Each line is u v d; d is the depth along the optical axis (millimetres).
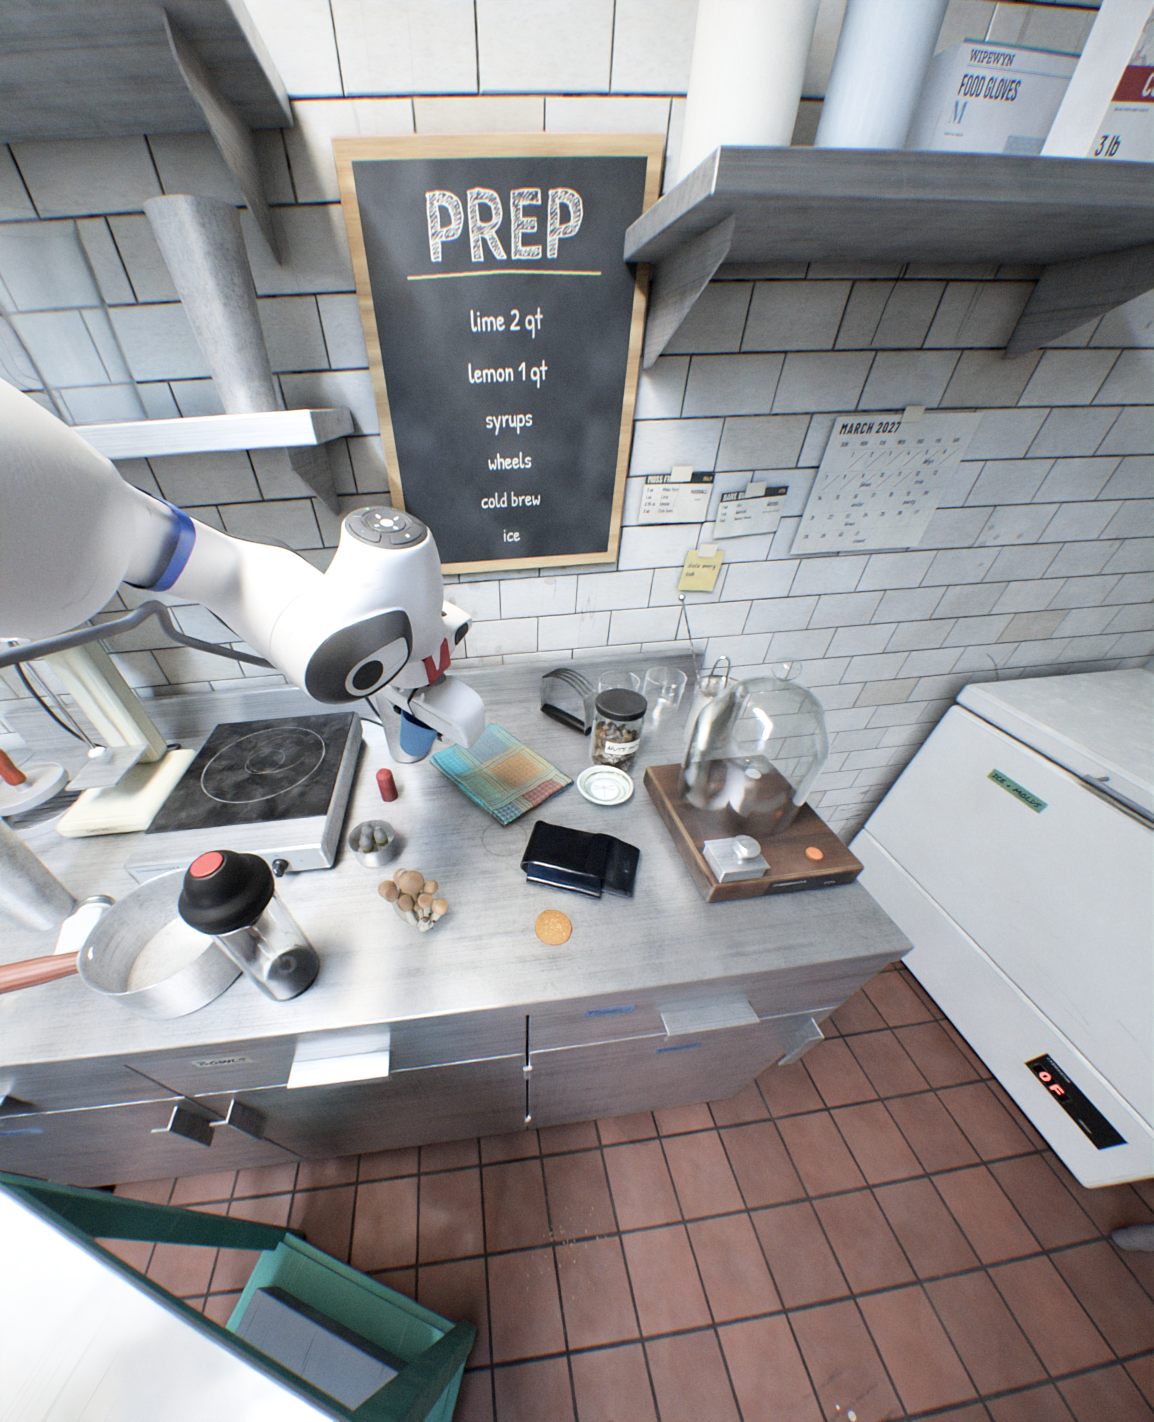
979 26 480
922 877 1246
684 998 568
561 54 471
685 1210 979
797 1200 981
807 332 649
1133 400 747
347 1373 679
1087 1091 910
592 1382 803
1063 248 543
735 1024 577
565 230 548
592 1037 626
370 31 449
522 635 914
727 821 652
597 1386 799
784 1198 985
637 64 480
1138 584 993
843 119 414
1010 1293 852
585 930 576
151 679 886
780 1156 1042
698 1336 839
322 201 522
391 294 568
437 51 462
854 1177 1005
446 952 560
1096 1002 887
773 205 407
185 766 830
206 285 444
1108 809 847
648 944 557
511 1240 956
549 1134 1097
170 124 459
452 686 538
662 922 579
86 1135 686
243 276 459
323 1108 713
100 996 532
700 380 674
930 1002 1288
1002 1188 973
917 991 1314
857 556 881
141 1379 299
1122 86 376
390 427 658
